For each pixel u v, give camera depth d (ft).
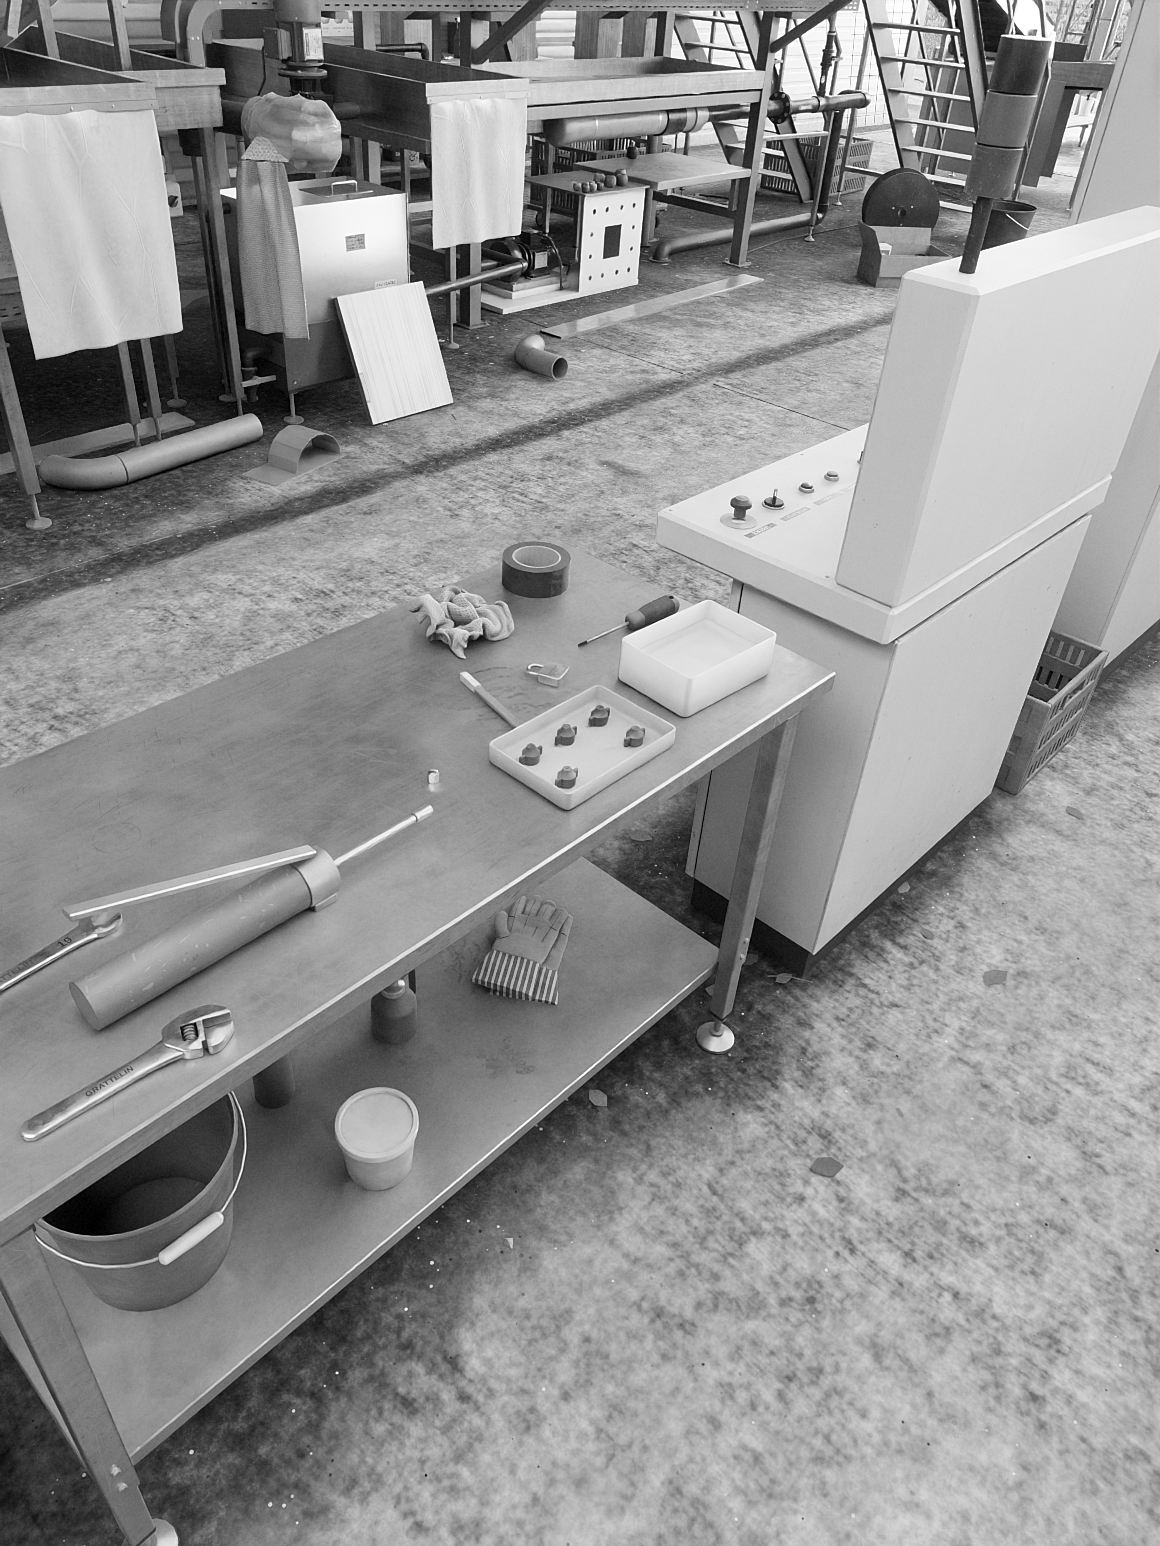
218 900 3.895
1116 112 8.599
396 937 4.030
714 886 8.029
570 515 13.799
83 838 4.355
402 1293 5.919
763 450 15.910
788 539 6.501
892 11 42.595
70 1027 3.631
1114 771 10.101
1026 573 7.221
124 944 3.930
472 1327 5.798
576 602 6.092
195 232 24.287
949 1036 7.530
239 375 15.109
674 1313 5.917
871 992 7.806
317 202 15.894
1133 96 8.481
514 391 17.297
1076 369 6.211
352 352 15.402
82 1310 5.043
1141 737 10.570
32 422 15.199
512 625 5.759
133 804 4.535
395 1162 5.468
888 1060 7.339
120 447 14.688
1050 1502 5.296
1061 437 6.536
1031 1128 6.978
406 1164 5.582
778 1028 7.502
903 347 5.245
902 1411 5.587
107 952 3.896
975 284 4.976
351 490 14.062
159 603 11.522
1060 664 10.257
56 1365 3.738
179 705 5.106
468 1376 5.602
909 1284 6.119
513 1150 6.644
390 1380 5.566
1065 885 8.823
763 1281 6.085
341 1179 5.635
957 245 27.679
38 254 11.078
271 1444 5.304
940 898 8.619
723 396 17.666
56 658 10.592
